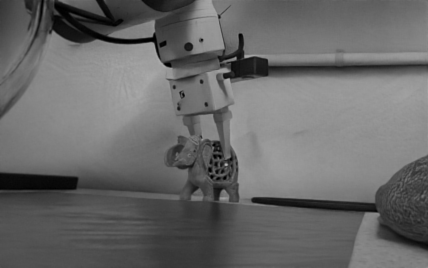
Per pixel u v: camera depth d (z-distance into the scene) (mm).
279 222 300
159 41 539
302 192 624
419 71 652
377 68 669
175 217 294
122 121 735
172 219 283
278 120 675
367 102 652
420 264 175
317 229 267
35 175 572
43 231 204
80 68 796
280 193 631
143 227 237
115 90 761
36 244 170
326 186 620
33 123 771
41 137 757
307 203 494
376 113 643
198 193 659
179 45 522
